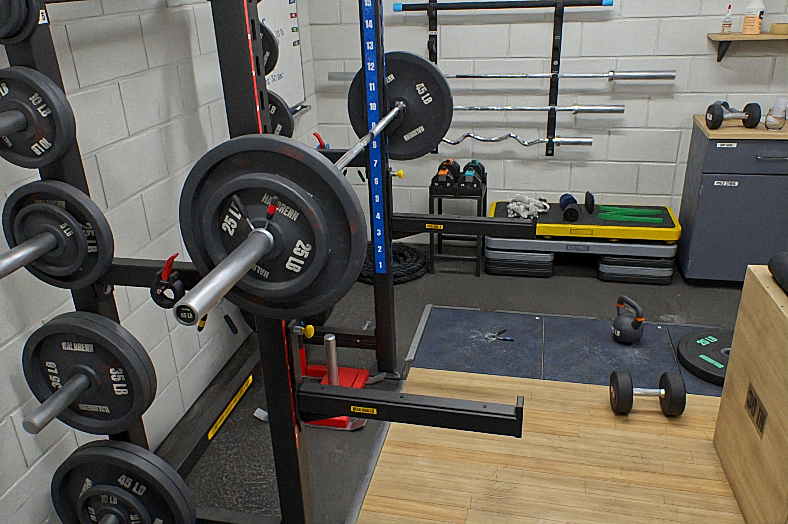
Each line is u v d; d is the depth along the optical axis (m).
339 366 3.222
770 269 2.191
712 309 3.607
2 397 1.917
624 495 2.385
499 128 4.134
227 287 1.270
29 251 1.597
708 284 3.861
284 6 3.685
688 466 2.509
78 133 2.156
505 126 4.124
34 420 1.657
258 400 2.994
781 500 1.980
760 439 2.148
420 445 2.662
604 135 4.015
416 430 2.748
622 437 2.668
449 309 3.685
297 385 1.821
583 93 3.947
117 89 2.337
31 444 2.037
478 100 4.091
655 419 2.763
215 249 1.518
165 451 2.704
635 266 3.861
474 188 3.865
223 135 3.110
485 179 4.057
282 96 3.726
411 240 4.575
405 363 3.208
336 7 4.049
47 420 1.687
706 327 3.418
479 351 3.281
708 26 3.665
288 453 1.897
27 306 1.985
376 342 3.091
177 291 1.697
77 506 2.020
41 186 1.645
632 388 2.720
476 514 2.325
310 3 4.073
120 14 2.338
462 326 3.509
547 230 3.884
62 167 1.668
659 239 3.775
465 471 2.520
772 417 2.059
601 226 3.825
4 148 1.619
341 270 1.540
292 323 1.754
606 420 2.767
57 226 1.668
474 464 2.552
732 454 2.397
